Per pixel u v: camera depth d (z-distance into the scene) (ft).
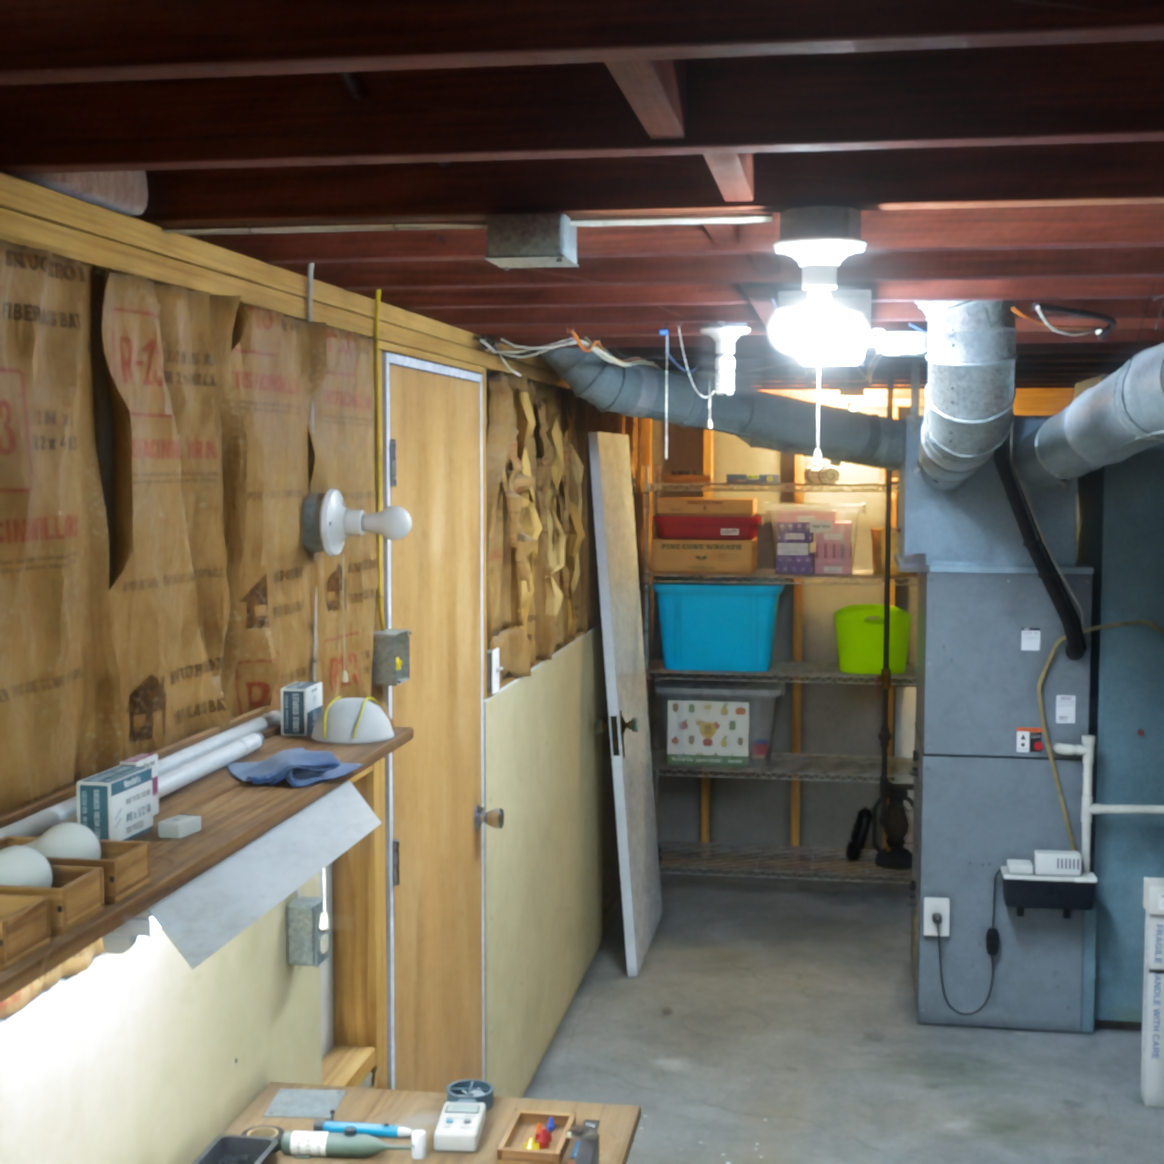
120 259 6.727
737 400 16.487
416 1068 11.528
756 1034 17.158
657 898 21.245
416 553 11.334
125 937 5.142
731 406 16.434
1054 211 7.761
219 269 7.795
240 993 8.077
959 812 17.228
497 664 13.880
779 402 16.866
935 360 11.044
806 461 23.791
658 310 12.086
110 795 5.553
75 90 5.726
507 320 12.277
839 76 5.296
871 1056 16.529
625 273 9.446
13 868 4.629
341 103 5.573
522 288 10.896
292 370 8.680
